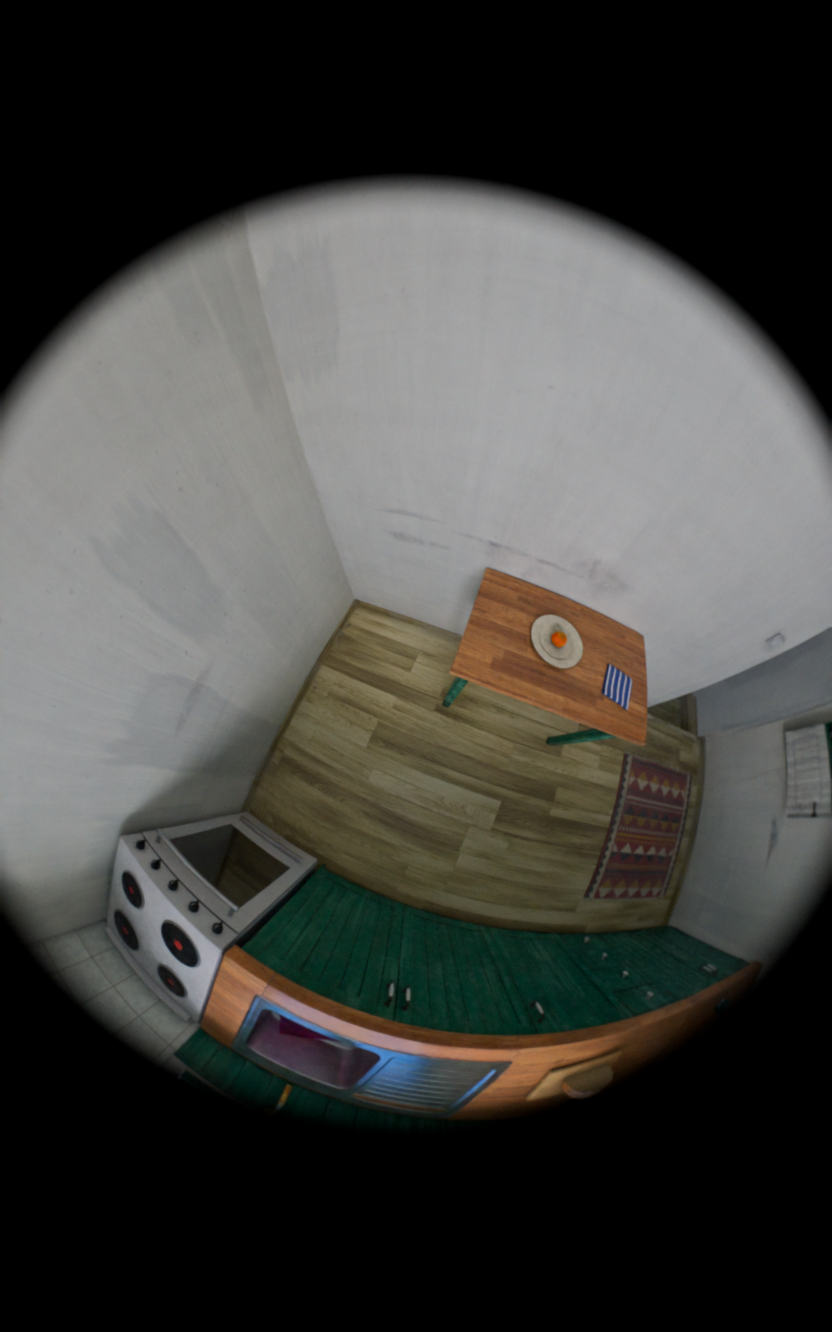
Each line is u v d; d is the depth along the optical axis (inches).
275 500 29.82
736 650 20.54
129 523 12.33
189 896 14.12
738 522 9.77
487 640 33.02
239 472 21.81
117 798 15.10
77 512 6.76
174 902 11.70
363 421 23.05
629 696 28.27
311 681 61.14
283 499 31.14
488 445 21.38
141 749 19.59
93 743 12.59
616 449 14.43
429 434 22.64
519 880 39.04
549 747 52.77
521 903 36.08
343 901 30.73
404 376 16.36
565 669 30.87
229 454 19.02
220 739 35.26
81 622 10.42
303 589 46.11
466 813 47.33
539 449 19.16
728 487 8.36
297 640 50.57
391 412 21.09
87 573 9.86
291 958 13.81
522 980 15.21
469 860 42.39
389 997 11.23
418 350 13.13
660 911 24.75
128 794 16.96
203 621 26.54
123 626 15.39
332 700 59.30
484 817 46.70
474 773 51.22
